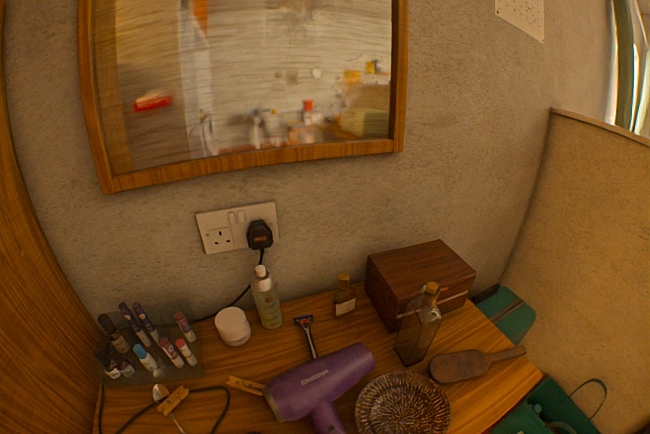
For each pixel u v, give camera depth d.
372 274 0.524
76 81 0.238
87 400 0.272
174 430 0.266
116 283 0.403
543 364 0.744
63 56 0.207
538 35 0.492
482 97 0.519
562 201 0.680
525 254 0.868
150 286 0.436
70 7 0.173
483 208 0.702
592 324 0.548
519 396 0.298
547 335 0.745
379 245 0.600
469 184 0.629
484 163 0.618
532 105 0.601
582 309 0.599
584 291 0.597
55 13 0.163
